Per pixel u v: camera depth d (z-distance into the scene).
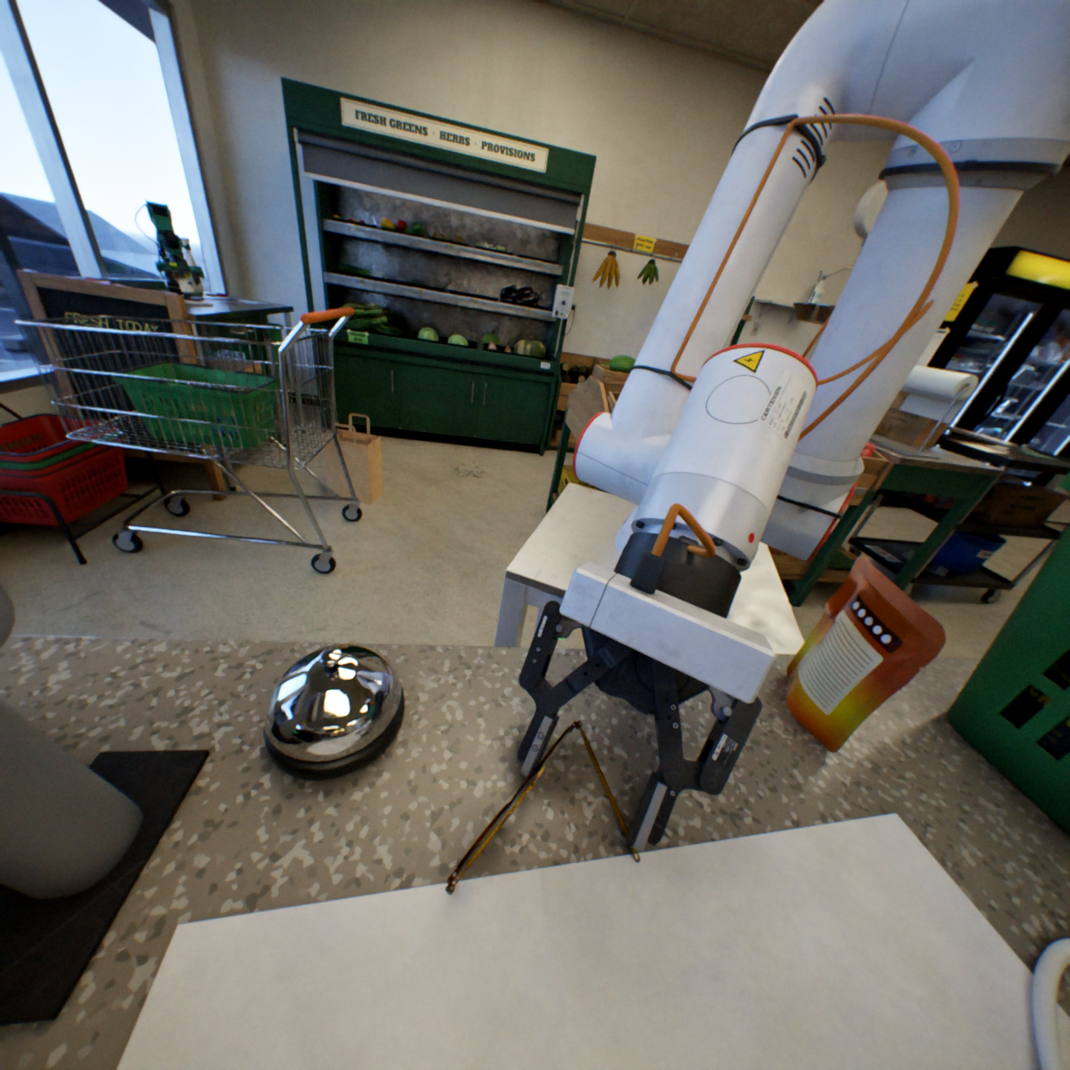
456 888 0.201
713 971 0.190
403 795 0.235
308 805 0.223
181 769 0.225
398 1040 0.158
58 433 1.710
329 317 1.372
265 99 2.661
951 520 1.875
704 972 0.189
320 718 0.224
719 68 2.817
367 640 1.455
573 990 0.177
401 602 1.651
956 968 0.205
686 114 2.926
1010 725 0.305
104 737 0.237
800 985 0.190
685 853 0.230
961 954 0.210
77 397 1.801
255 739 0.249
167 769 0.224
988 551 2.300
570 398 2.158
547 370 3.106
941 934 0.216
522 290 3.210
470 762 0.257
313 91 2.195
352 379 3.009
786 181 0.342
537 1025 0.167
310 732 0.222
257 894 0.189
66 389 1.775
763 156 0.341
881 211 0.364
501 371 3.073
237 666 0.290
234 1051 0.151
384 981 0.171
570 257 3.274
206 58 2.540
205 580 1.587
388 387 3.067
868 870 0.237
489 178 2.482
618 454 0.387
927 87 0.303
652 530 0.254
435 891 0.199
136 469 2.237
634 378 0.391
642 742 0.288
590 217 3.187
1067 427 3.657
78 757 0.226
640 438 0.381
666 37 2.689
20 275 1.577
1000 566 2.948
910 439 1.947
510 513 2.475
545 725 0.243
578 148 2.960
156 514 1.909
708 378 0.272
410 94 2.721
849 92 0.328
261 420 1.698
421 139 2.342
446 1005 0.168
